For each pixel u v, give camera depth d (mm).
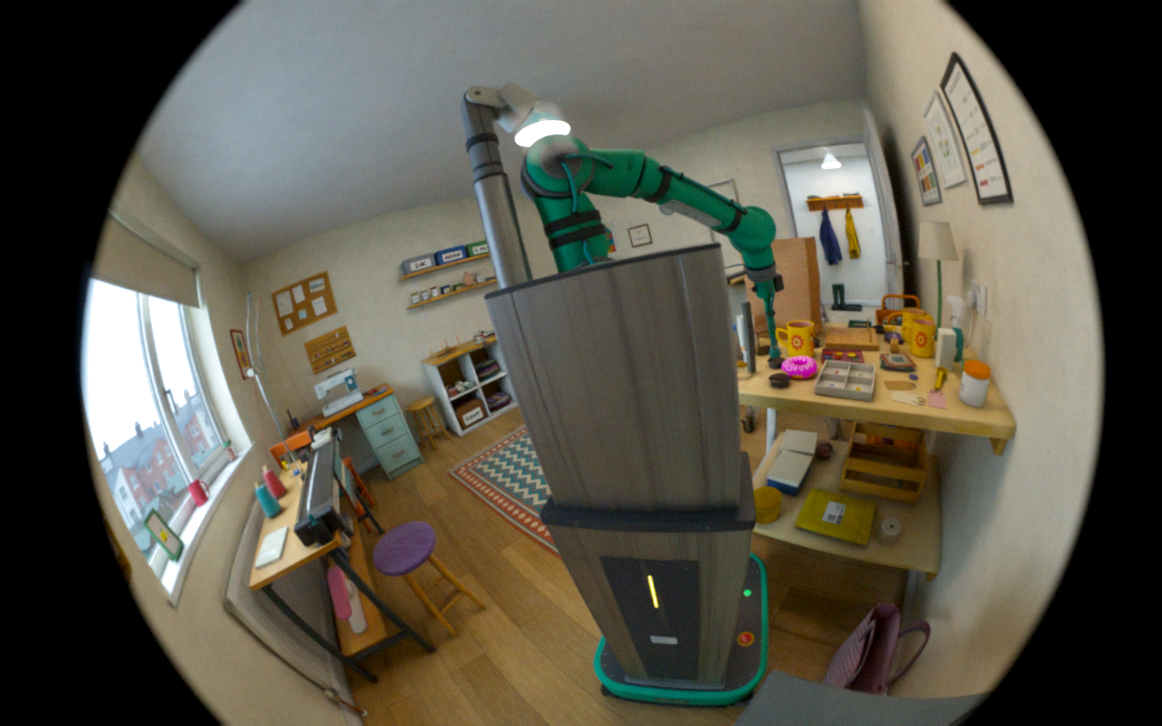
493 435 2869
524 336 295
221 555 424
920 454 737
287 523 763
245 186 788
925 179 681
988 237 293
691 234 3072
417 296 2807
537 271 3914
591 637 951
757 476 1159
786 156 3359
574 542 367
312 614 768
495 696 713
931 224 519
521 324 292
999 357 317
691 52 1106
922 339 581
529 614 1096
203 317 843
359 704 534
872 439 1285
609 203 3618
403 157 1638
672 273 233
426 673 785
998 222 218
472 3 533
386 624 1016
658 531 314
